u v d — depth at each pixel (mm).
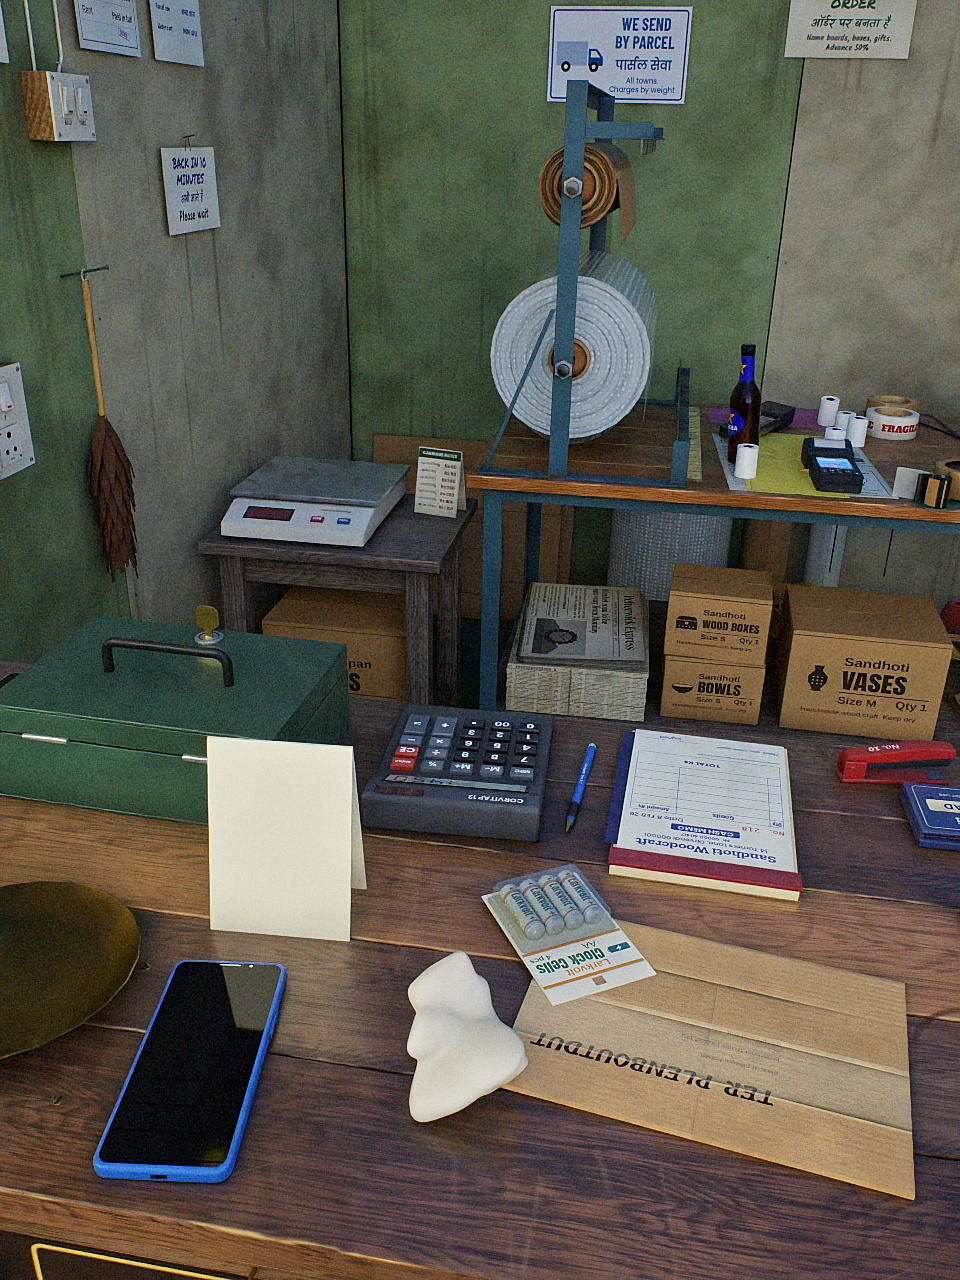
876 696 2134
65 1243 635
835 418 2405
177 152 2020
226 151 2250
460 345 3173
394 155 2987
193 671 926
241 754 729
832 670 2130
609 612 2390
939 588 3225
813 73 2734
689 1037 673
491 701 2228
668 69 2780
